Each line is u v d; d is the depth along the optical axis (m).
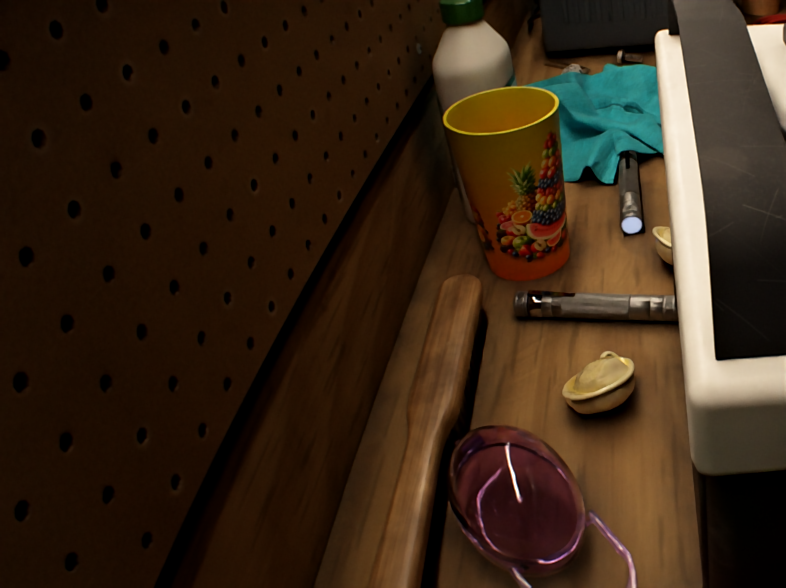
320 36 0.372
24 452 0.163
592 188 0.641
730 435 0.164
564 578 0.338
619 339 0.478
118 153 0.211
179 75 0.246
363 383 0.422
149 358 0.223
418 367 0.411
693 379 0.162
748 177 0.168
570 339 0.479
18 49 0.165
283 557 0.308
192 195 0.254
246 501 0.284
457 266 0.552
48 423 0.173
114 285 0.207
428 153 0.580
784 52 0.327
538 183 0.488
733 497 0.186
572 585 0.335
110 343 0.204
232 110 0.284
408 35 0.522
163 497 0.222
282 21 0.328
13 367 0.162
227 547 0.265
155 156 0.231
